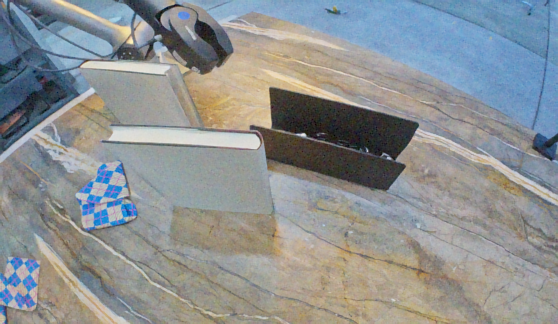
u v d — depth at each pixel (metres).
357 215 0.419
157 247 0.395
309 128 0.471
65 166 0.475
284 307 0.349
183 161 0.263
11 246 0.384
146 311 0.342
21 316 0.316
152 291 0.358
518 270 0.355
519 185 0.439
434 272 0.366
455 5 2.565
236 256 0.389
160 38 0.398
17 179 0.460
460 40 2.094
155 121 0.399
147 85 0.312
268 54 0.635
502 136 0.500
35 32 1.321
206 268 0.379
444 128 0.510
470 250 0.381
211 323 0.336
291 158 0.438
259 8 2.339
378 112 0.374
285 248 0.394
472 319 0.322
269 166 0.468
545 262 0.357
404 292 0.353
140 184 0.452
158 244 0.397
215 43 0.404
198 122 0.413
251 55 0.634
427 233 0.400
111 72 0.302
